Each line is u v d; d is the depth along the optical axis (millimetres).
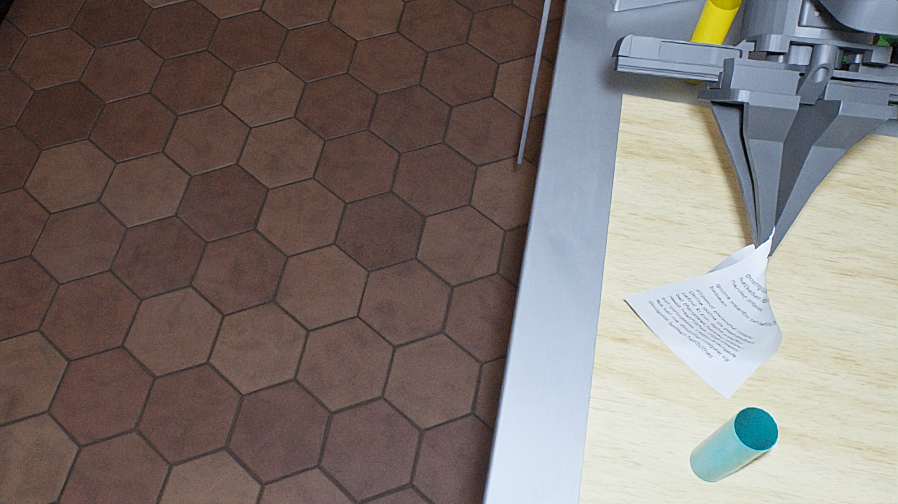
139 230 1498
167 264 1464
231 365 1374
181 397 1346
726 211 507
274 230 1502
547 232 501
